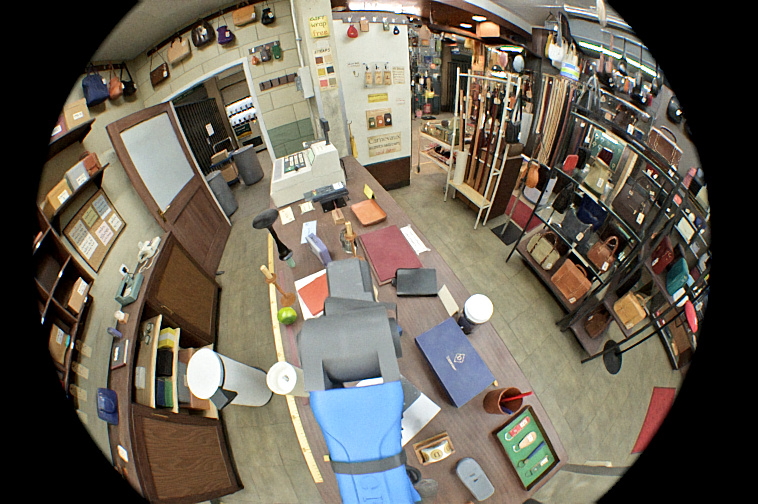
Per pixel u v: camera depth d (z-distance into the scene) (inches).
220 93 149.69
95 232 18.11
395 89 69.00
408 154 95.26
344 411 3.91
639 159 31.07
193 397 31.08
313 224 35.77
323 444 13.27
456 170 80.13
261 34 42.12
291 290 26.54
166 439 12.88
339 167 40.46
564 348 41.08
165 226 47.31
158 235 49.57
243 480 22.10
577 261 49.10
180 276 45.64
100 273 18.96
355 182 44.93
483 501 6.34
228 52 41.50
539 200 45.73
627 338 19.36
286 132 79.76
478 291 61.82
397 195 103.24
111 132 16.70
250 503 16.28
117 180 27.11
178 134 52.21
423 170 121.40
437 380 17.30
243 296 67.90
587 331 36.75
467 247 75.38
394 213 35.90
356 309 7.65
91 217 16.41
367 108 71.95
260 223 21.41
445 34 69.52
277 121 74.26
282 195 39.34
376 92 67.84
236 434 33.06
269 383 13.06
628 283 23.76
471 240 77.67
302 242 32.77
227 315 62.11
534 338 46.74
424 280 24.78
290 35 47.59
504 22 45.68
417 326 21.81
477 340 19.56
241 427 35.10
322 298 24.70
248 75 53.20
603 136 48.64
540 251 52.33
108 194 23.40
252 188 131.26
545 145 69.70
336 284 8.10
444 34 69.57
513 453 9.51
